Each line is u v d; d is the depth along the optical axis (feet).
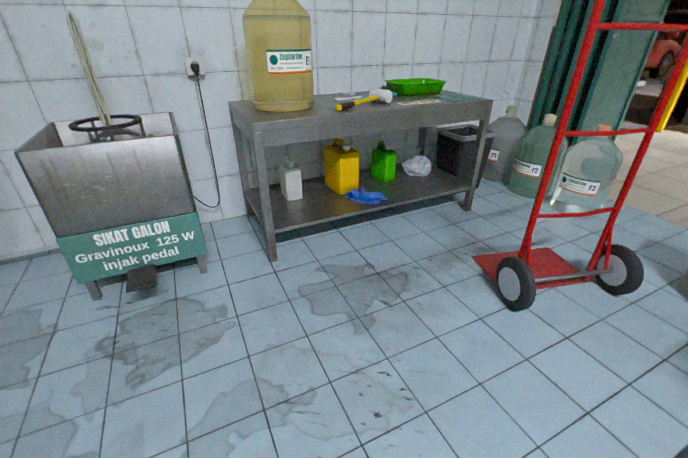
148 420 2.962
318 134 4.448
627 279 4.114
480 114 5.516
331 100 5.367
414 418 2.989
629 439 2.814
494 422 2.949
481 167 7.110
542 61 7.198
